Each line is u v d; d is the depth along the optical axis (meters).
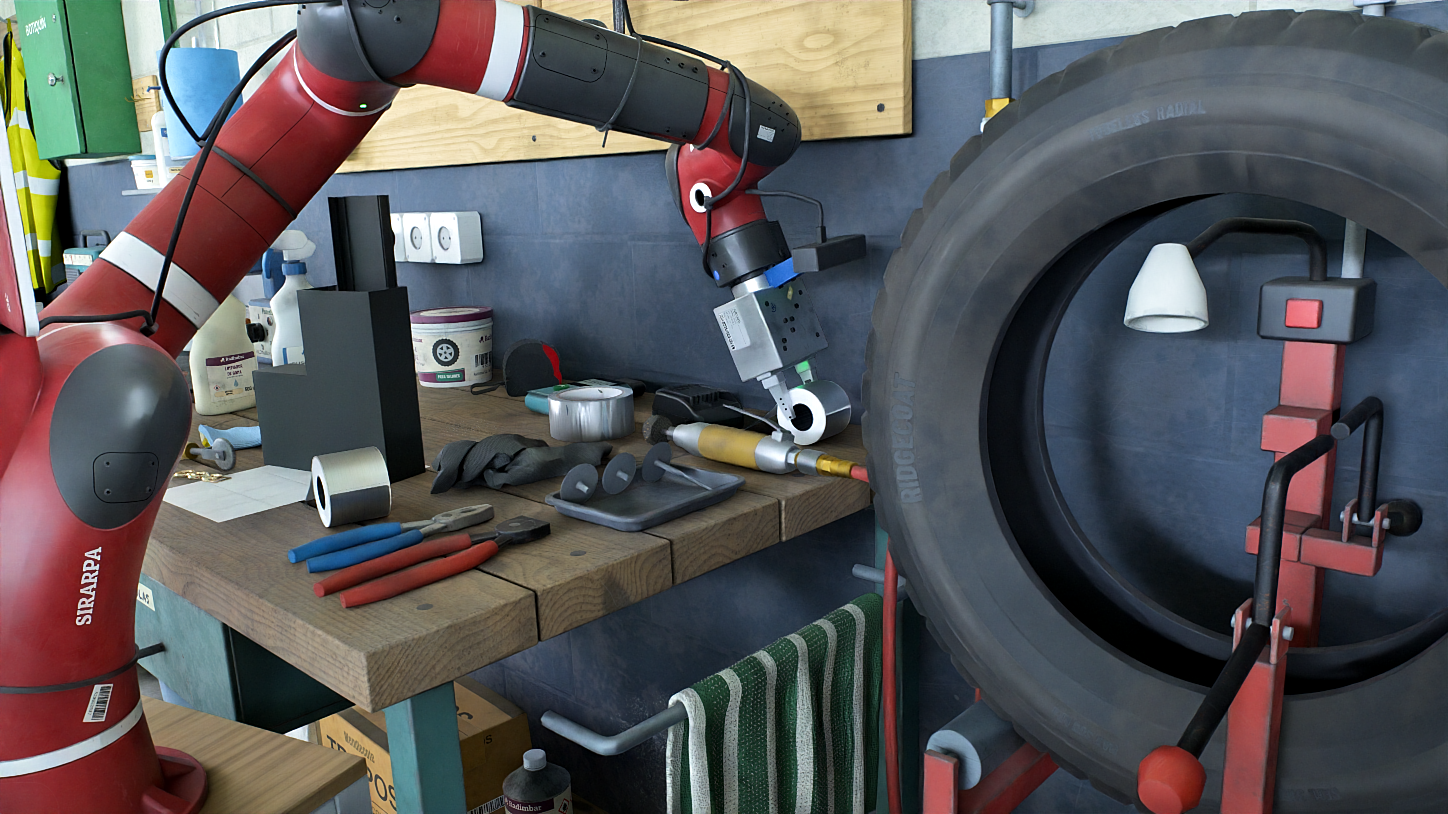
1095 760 0.752
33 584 0.730
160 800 0.822
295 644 0.778
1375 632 0.958
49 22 2.639
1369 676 0.742
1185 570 1.070
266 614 0.806
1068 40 1.054
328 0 0.870
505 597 0.794
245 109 1.020
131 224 0.967
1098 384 1.097
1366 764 0.628
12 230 0.649
